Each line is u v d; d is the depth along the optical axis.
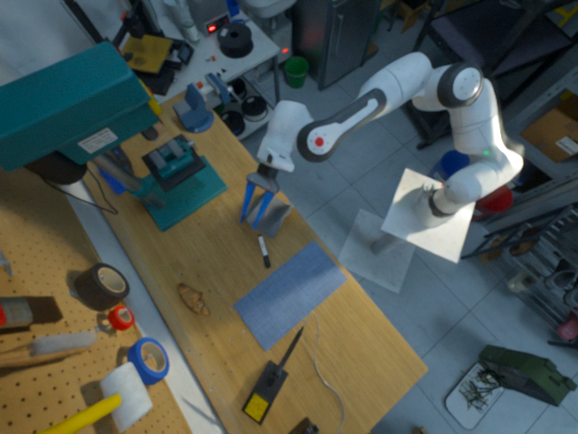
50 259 0.641
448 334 1.713
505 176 0.810
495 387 1.598
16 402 0.397
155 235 1.051
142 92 0.603
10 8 1.248
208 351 0.914
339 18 1.810
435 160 2.134
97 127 0.601
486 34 1.654
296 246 1.035
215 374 0.892
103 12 1.441
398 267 1.841
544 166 1.547
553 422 1.570
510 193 1.739
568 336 1.581
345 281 0.989
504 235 1.881
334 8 1.723
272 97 2.347
